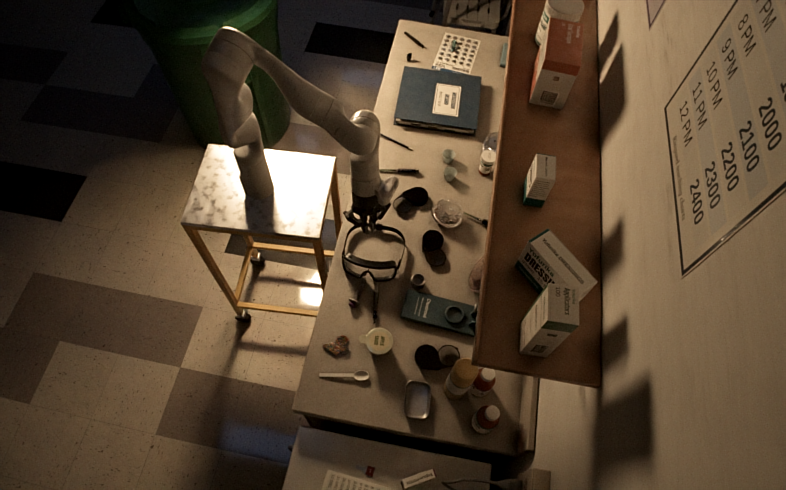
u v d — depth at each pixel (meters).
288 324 2.401
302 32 3.343
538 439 1.215
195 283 2.480
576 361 0.911
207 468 2.094
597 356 0.917
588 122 1.179
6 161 2.781
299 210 1.648
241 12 2.133
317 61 3.220
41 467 2.063
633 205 0.903
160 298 2.436
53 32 3.284
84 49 3.214
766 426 0.473
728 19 0.670
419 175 1.711
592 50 1.297
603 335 0.934
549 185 0.994
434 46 2.009
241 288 2.262
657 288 0.755
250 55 1.008
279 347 2.348
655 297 0.756
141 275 2.488
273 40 2.351
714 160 0.653
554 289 0.792
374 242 1.585
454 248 1.586
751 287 0.535
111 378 2.249
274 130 2.794
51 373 2.247
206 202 1.650
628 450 0.748
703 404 0.583
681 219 0.715
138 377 2.257
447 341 1.445
